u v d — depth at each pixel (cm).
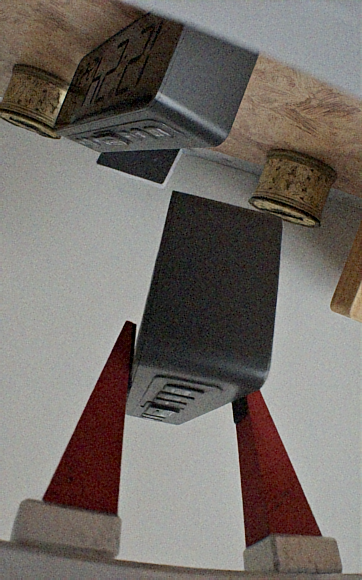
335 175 37.8
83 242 58.5
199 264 13.9
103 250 57.5
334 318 48.4
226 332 13.1
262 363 12.9
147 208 55.7
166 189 55.0
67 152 59.7
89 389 57.7
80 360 58.2
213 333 13.0
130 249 56.3
